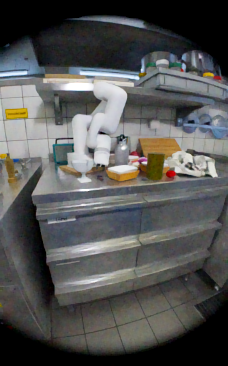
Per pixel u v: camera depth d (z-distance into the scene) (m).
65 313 0.893
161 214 0.720
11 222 0.448
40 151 1.135
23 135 1.068
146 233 0.754
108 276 0.798
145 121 1.251
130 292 1.041
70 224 0.619
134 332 0.775
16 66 3.685
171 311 0.883
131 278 0.786
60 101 1.008
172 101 0.989
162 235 0.772
